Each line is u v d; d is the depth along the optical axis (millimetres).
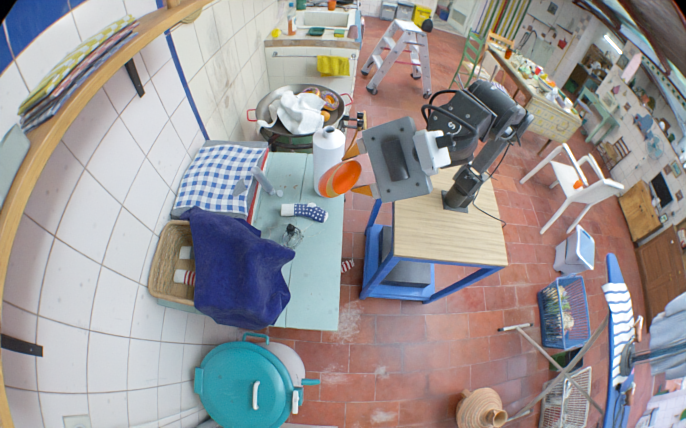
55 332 191
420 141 215
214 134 876
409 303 1428
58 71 89
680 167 879
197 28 537
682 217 931
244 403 617
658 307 1147
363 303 1410
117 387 329
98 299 338
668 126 1982
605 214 2022
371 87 2279
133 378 401
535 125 1768
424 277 1247
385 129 340
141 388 421
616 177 2392
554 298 1310
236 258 546
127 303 440
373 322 1363
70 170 250
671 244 1061
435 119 251
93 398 235
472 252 737
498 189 1911
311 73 1398
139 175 480
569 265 1445
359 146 377
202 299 496
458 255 729
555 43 3119
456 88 2634
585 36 2187
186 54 540
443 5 4610
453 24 4213
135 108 407
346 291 1435
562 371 823
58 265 229
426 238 746
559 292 1306
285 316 601
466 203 780
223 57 782
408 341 1324
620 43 2019
